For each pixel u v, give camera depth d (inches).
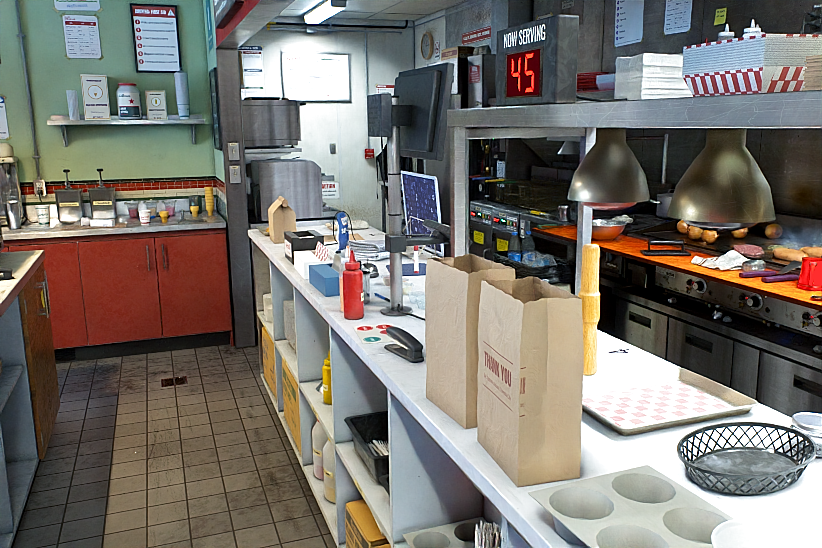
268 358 152.90
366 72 340.91
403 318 85.06
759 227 152.36
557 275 151.59
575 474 46.71
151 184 212.22
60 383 174.41
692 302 142.22
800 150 147.22
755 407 57.94
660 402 58.73
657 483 43.28
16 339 121.16
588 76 174.10
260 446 138.83
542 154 227.51
